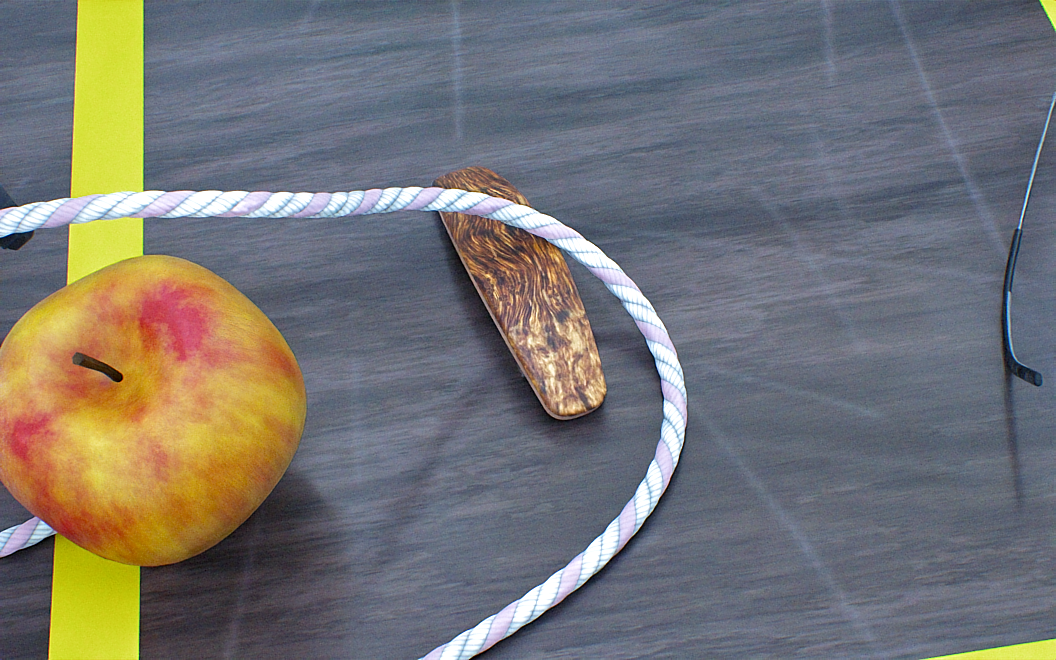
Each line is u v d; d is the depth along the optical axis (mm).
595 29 626
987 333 523
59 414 448
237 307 464
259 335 464
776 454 501
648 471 495
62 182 599
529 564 485
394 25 637
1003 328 520
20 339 456
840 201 562
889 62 602
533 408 520
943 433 501
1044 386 509
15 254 579
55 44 646
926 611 465
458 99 609
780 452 502
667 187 573
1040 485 487
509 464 507
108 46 643
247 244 573
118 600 489
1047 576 469
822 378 517
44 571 498
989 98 586
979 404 507
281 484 510
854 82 597
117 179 598
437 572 486
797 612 468
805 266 546
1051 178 561
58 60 640
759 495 493
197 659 475
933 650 458
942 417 505
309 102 615
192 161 600
